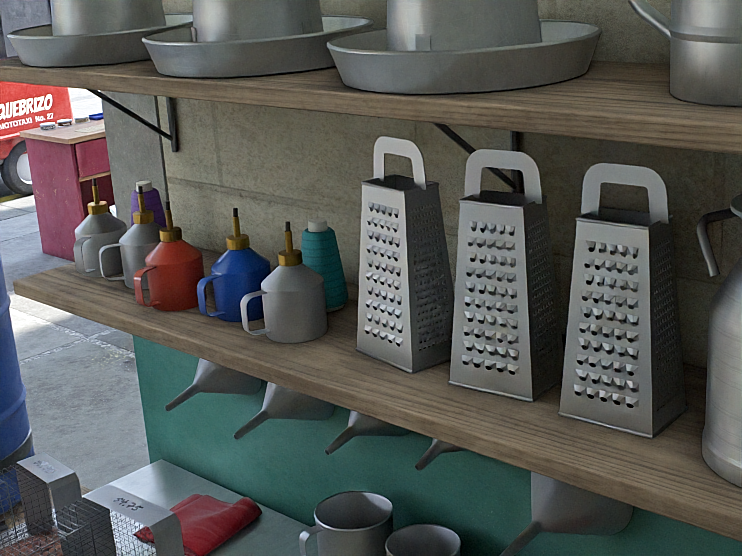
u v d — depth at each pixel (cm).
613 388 106.3
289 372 126.0
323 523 158.3
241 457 185.2
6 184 798.8
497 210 111.6
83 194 674.8
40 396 456.6
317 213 156.2
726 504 92.6
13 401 212.9
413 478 157.2
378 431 152.2
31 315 555.7
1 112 781.9
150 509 151.5
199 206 174.6
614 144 120.4
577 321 107.3
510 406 113.6
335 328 138.3
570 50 103.6
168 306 148.1
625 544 134.1
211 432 189.3
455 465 150.7
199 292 140.0
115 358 492.1
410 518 160.0
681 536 128.1
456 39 105.4
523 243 110.7
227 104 163.3
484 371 116.8
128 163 184.9
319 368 126.4
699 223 98.7
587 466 100.5
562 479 102.3
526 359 113.4
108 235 163.6
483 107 97.1
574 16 119.6
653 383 103.9
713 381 96.1
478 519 150.4
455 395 117.0
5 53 804.8
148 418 202.3
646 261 101.3
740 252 113.6
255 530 175.1
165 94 127.8
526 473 142.2
